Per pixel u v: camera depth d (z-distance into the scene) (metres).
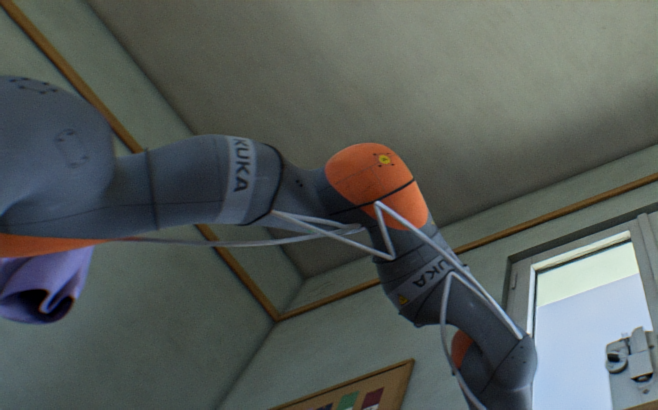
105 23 2.146
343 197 0.945
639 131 2.277
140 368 1.783
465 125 2.282
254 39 2.155
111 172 0.777
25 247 0.740
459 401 1.476
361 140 2.320
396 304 0.980
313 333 2.137
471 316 0.949
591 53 2.147
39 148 0.663
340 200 0.949
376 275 2.341
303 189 0.959
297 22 2.124
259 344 2.233
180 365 1.903
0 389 1.467
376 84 2.217
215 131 2.317
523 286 1.832
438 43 2.144
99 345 1.701
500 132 2.291
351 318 2.112
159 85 2.241
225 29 2.142
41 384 1.544
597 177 2.264
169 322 1.922
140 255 1.917
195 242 0.848
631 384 0.716
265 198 0.870
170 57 2.193
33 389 1.525
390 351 1.812
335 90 2.232
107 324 1.742
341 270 2.539
